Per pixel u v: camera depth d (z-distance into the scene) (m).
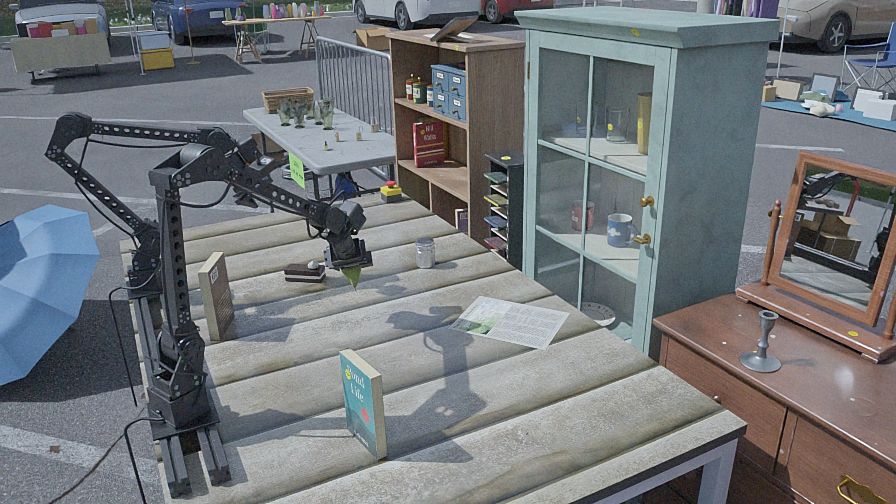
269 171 1.985
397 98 3.423
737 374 1.553
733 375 1.593
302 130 4.346
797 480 1.480
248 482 1.338
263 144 4.898
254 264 2.322
